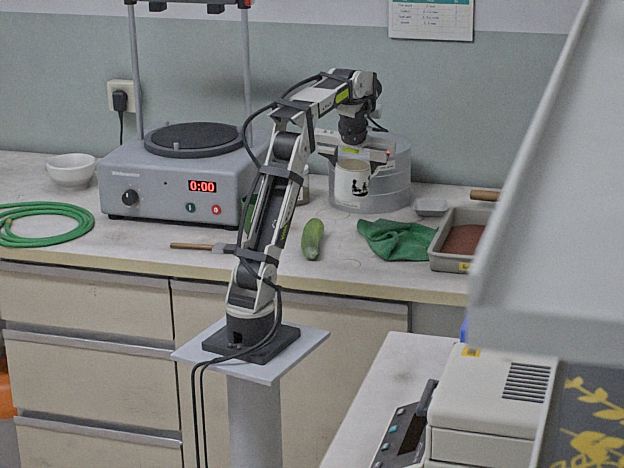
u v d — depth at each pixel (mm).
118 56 3156
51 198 2971
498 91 2886
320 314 2539
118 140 3250
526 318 408
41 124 3304
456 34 2855
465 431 1537
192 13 3047
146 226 2774
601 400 856
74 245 2673
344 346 2550
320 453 2672
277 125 2271
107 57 3166
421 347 2061
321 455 2673
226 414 2709
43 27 3190
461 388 1586
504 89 2879
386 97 2976
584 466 776
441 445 1552
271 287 2224
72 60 3201
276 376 2135
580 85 687
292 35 2989
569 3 2759
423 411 1609
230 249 2602
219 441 2743
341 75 2411
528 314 407
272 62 3032
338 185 2585
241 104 3101
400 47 2918
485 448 1534
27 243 2662
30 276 2729
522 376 1608
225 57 3065
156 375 2727
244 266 2201
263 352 2190
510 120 2903
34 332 2806
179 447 2779
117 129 3238
